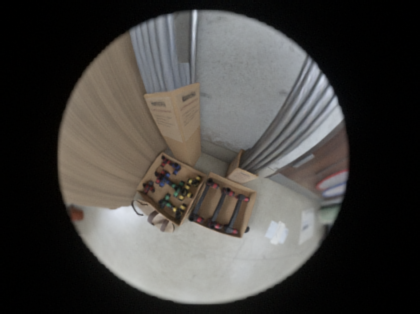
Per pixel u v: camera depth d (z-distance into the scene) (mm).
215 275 106
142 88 165
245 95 139
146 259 124
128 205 266
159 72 71
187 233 244
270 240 179
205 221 272
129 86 120
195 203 296
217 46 62
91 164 88
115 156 177
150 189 313
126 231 189
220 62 95
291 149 91
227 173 350
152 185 346
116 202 192
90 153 82
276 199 299
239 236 202
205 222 270
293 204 256
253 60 63
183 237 232
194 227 260
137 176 308
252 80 101
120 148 190
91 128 69
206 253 189
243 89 129
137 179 312
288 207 256
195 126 234
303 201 241
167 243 206
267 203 296
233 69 99
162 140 405
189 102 150
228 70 106
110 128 131
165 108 131
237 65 88
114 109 118
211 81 145
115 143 165
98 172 115
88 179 76
